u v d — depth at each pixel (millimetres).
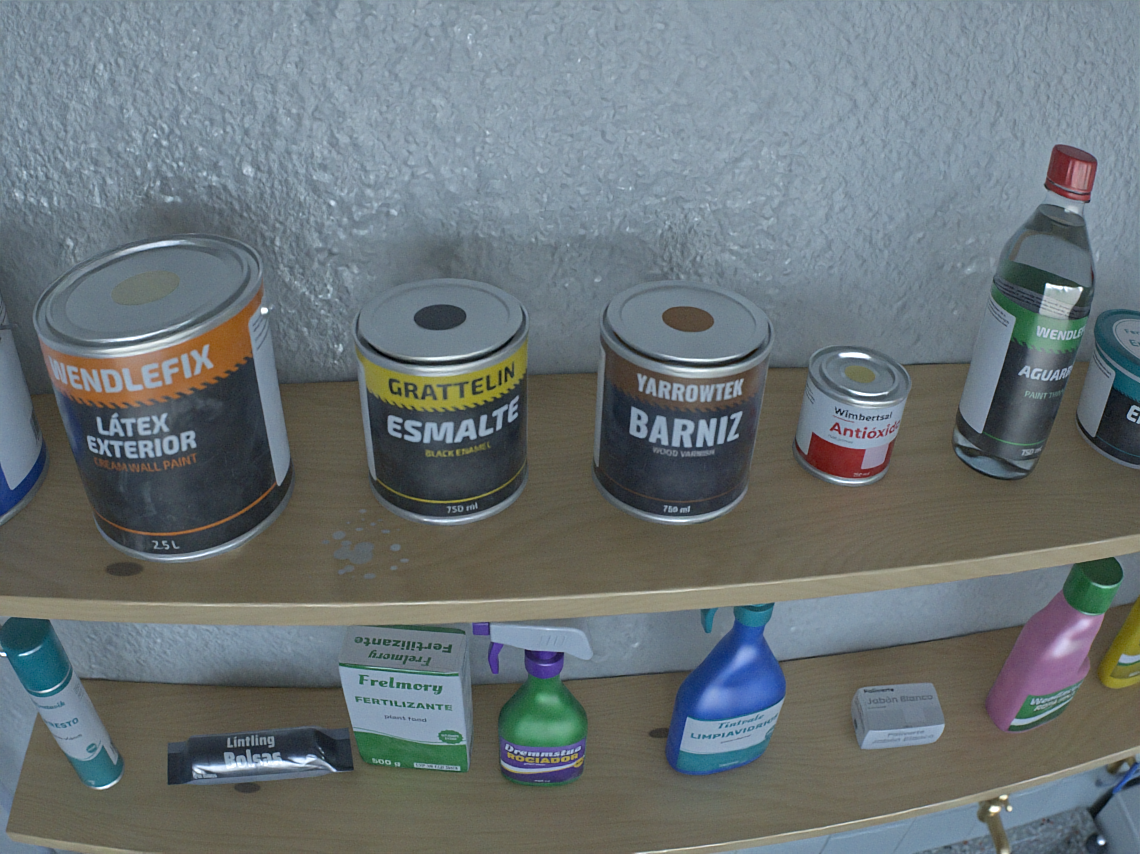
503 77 598
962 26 595
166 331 469
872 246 696
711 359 524
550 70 598
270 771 794
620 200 658
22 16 519
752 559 563
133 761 817
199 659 892
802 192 666
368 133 610
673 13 581
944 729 880
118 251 552
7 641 668
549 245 673
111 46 546
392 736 813
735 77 611
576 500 607
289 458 601
